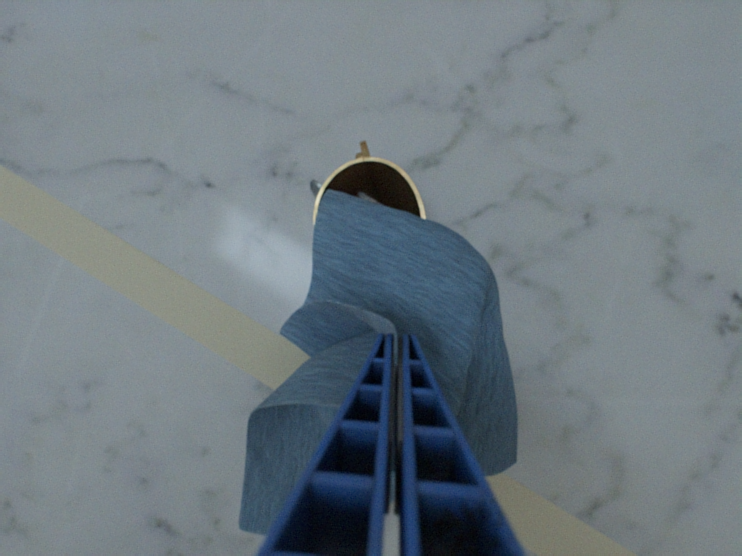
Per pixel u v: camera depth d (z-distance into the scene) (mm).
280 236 163
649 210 152
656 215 152
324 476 52
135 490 165
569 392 152
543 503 152
